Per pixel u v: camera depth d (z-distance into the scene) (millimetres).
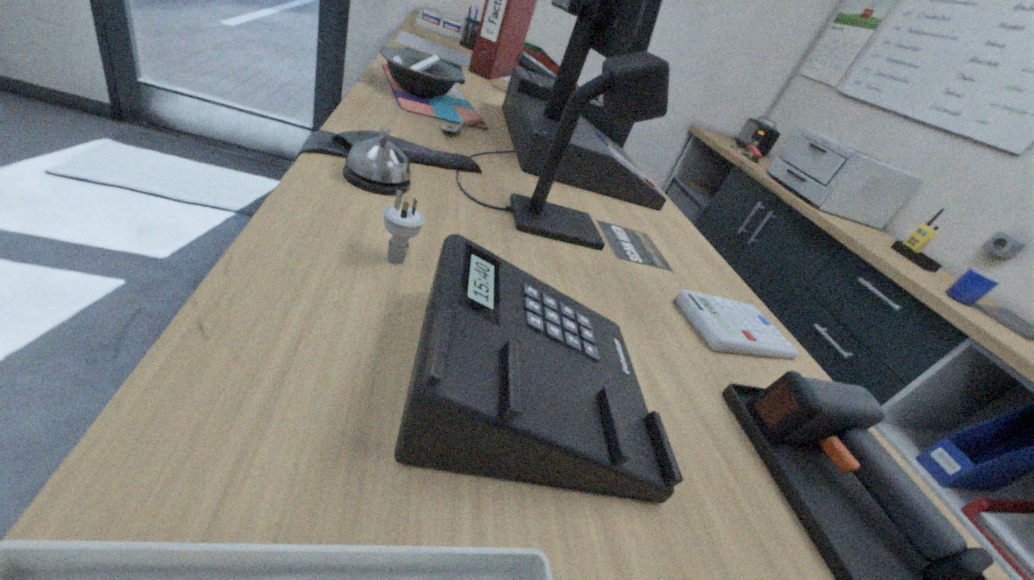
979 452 1345
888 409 1373
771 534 329
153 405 254
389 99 864
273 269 376
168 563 189
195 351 290
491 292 342
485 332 302
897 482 360
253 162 2341
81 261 1477
